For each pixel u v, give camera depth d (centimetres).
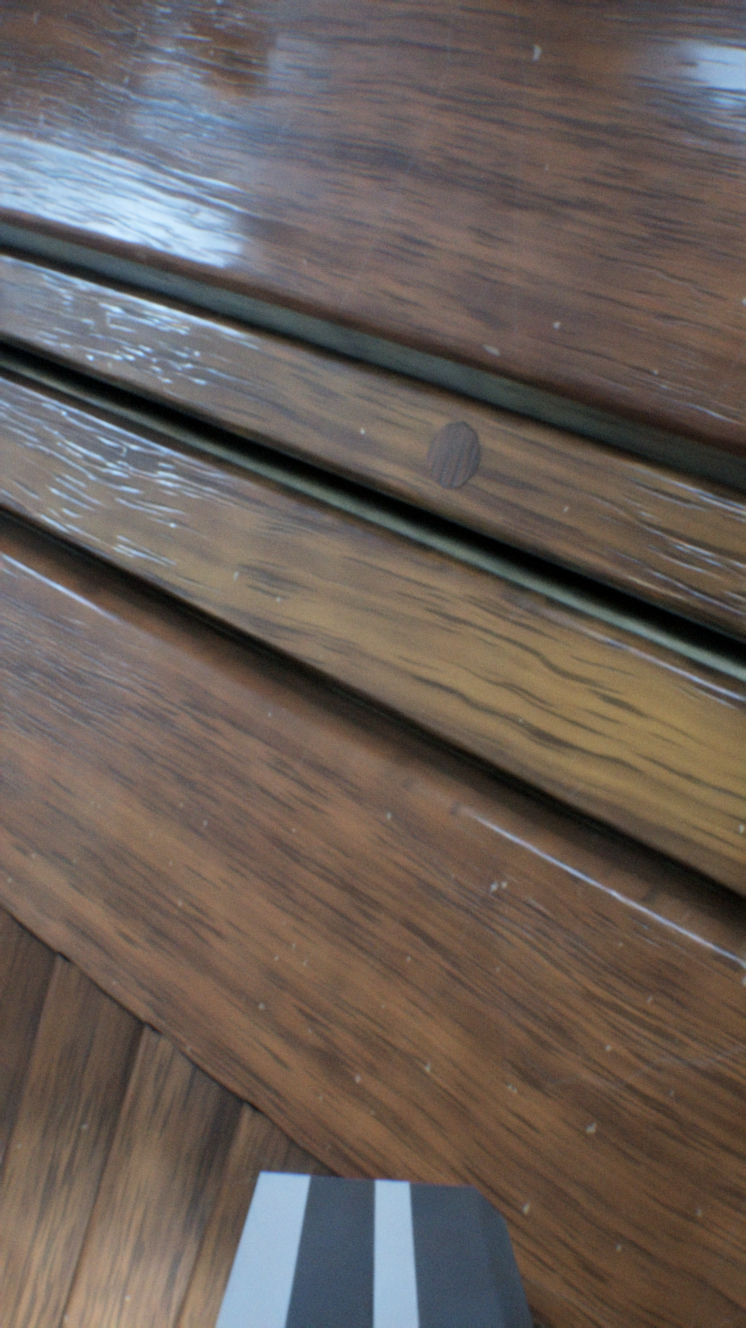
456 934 23.3
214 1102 27.2
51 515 31.6
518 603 24.4
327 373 27.1
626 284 22.1
